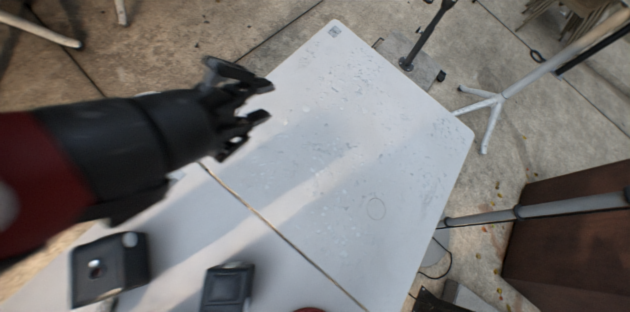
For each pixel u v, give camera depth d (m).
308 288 0.559
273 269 0.555
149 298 0.481
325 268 0.584
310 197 0.637
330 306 0.558
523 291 1.424
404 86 0.869
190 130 0.210
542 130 2.121
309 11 1.910
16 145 0.127
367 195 0.680
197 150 0.222
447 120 0.864
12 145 0.126
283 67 0.763
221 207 0.573
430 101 0.876
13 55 1.247
